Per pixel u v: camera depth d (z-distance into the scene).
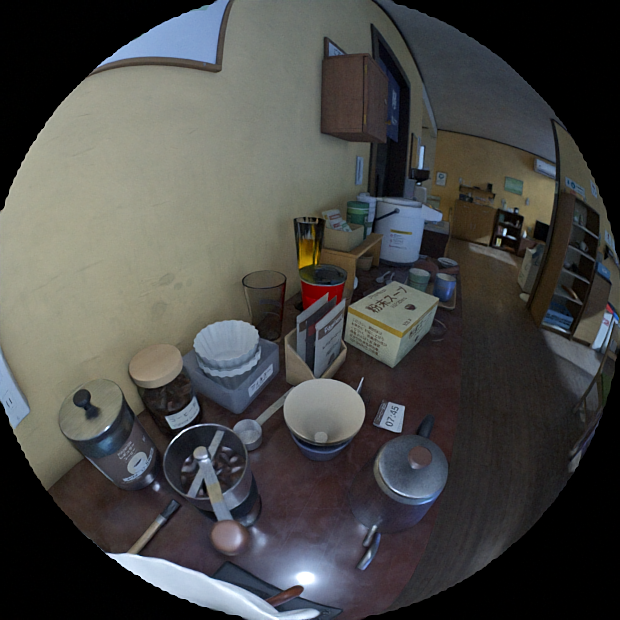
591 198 1.330
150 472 0.270
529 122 1.941
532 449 0.984
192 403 0.344
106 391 0.248
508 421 1.211
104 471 0.218
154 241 0.353
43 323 0.219
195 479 0.179
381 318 0.492
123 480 0.234
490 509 0.761
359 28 0.635
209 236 0.450
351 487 0.284
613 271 1.353
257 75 0.394
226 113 0.379
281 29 0.369
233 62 0.333
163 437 0.342
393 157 1.850
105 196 0.260
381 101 0.647
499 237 4.886
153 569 0.066
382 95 0.643
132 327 0.354
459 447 1.125
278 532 0.236
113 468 0.219
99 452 0.201
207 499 0.160
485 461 1.015
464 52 1.023
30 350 0.201
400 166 1.857
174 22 0.163
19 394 0.163
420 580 0.528
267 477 0.304
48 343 0.229
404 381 0.465
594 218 1.292
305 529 0.241
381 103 0.651
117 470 0.223
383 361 0.509
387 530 0.223
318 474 0.310
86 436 0.189
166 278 0.392
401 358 0.515
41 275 0.206
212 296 0.500
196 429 0.223
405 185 2.028
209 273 0.476
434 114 3.453
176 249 0.394
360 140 0.779
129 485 0.243
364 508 0.236
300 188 0.666
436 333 0.602
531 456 0.945
